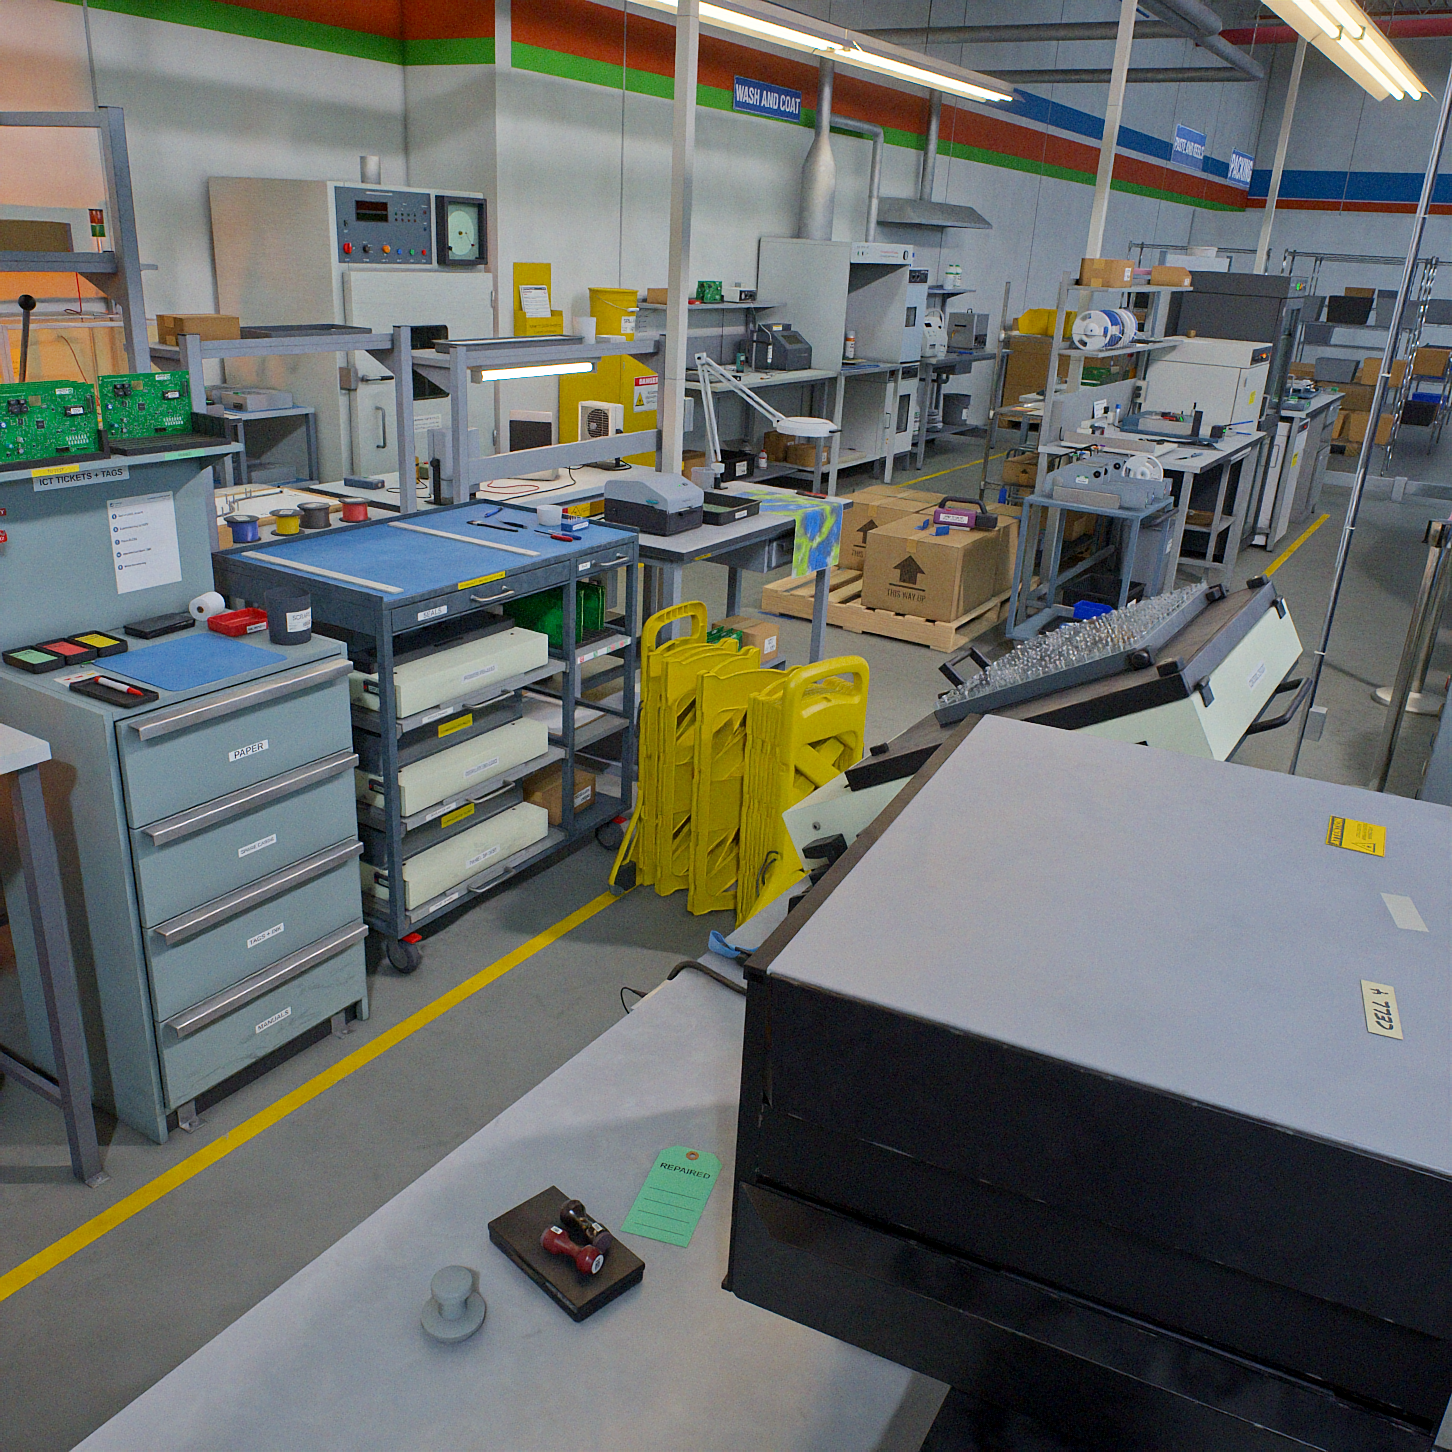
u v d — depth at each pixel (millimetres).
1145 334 7031
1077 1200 683
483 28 6451
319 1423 903
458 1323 971
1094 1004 734
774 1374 962
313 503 3693
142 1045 2458
